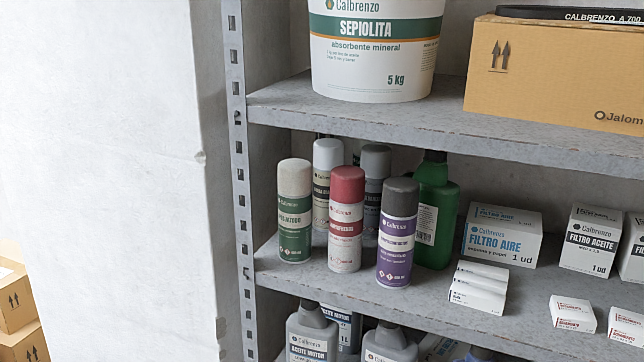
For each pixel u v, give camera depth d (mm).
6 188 1209
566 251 948
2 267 1630
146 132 965
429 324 825
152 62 896
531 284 911
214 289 1059
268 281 929
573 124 720
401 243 851
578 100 704
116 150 1015
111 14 892
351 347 1200
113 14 890
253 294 954
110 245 1137
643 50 647
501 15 760
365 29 772
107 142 1017
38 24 969
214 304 1076
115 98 963
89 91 983
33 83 1036
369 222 1032
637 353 753
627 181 1008
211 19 883
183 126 924
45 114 1057
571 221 924
